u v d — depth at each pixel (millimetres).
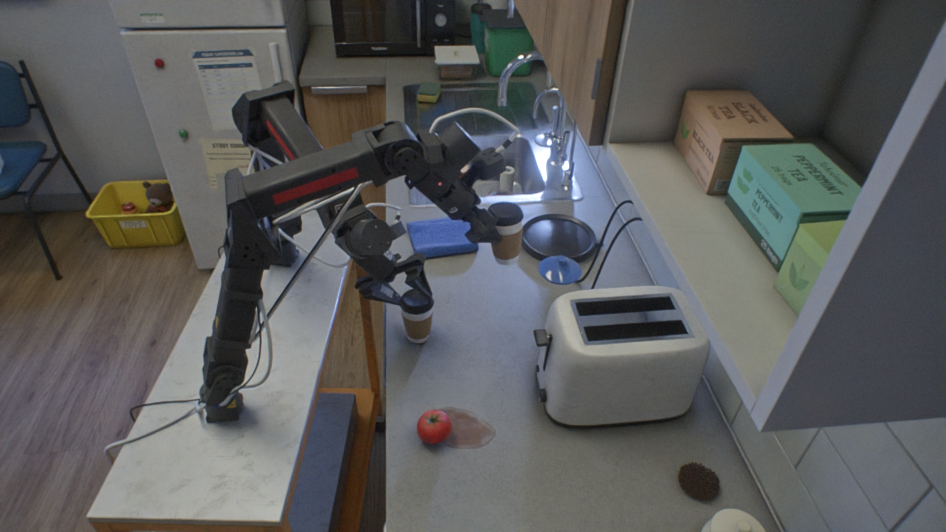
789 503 933
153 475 989
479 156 998
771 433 971
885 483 737
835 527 831
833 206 551
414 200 1629
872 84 713
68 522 1861
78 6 2529
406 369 1184
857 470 783
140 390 2250
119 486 973
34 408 2179
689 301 574
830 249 502
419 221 1555
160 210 2927
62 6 2523
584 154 1846
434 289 1363
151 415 1078
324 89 2272
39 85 2711
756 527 877
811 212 544
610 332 1030
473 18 2377
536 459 1037
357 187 961
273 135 1109
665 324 1033
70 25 2571
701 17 692
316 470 1658
